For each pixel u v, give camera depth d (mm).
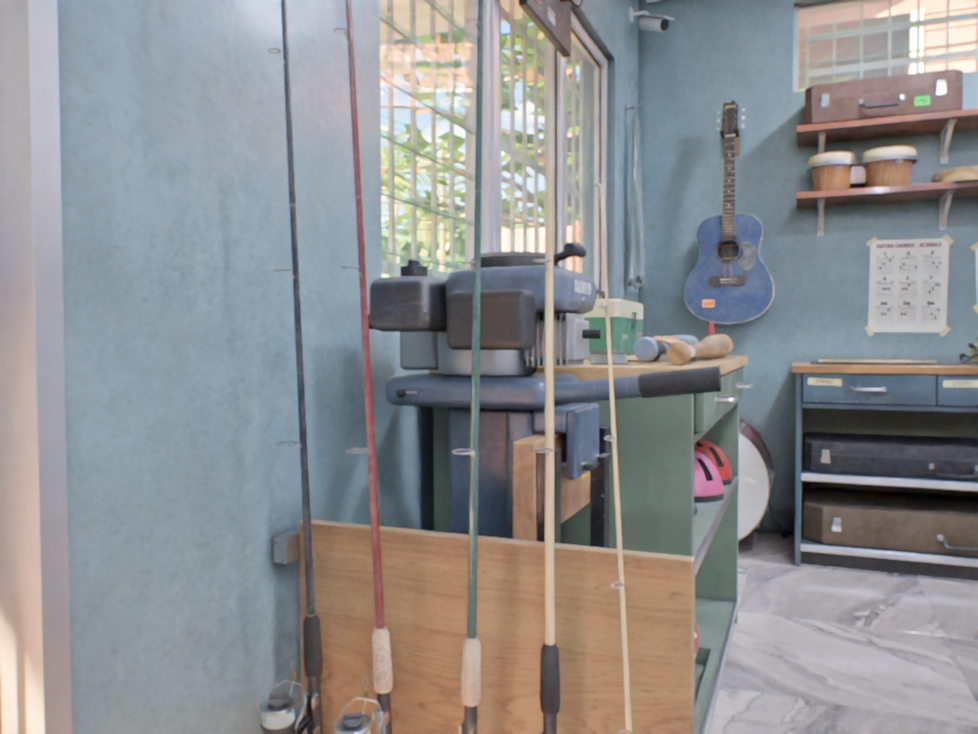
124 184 935
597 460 1303
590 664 1040
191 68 1035
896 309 3392
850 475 3028
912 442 3084
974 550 2846
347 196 1390
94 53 894
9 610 852
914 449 2971
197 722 1055
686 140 3707
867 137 3376
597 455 1323
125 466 940
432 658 1130
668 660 1001
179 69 1016
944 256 3318
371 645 1168
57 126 846
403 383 1290
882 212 3402
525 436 1246
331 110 1341
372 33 1466
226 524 1105
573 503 1329
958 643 2299
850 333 3465
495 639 1091
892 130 3264
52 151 841
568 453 1220
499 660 1090
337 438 1367
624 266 3525
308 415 1286
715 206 3666
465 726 1053
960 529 2888
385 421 1523
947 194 3184
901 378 2906
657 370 1441
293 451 1249
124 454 938
